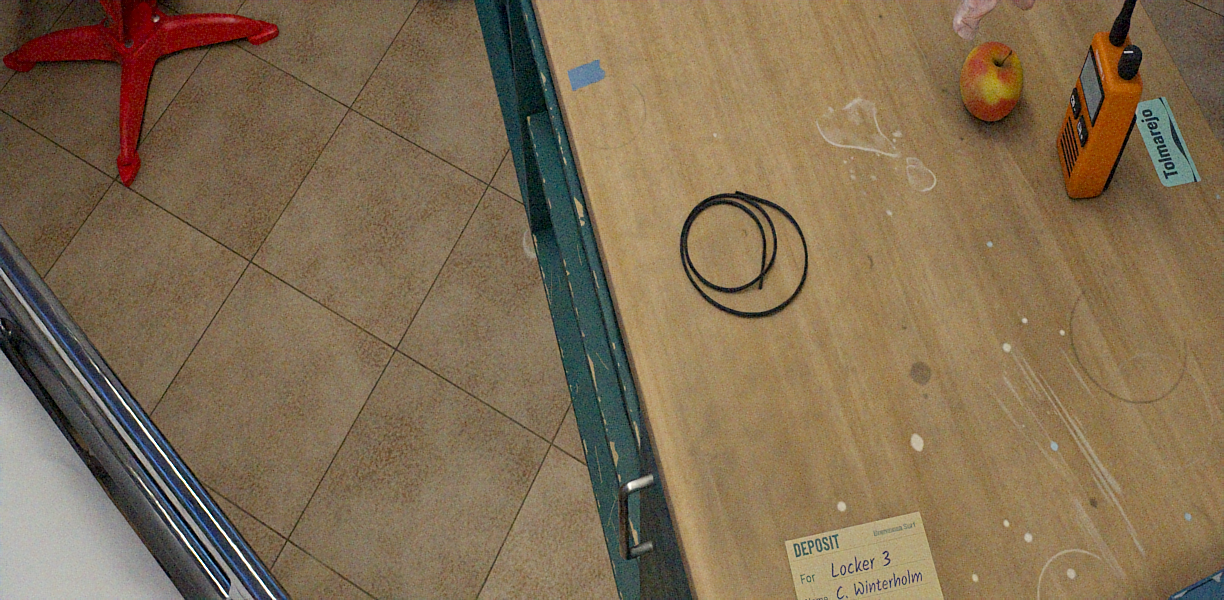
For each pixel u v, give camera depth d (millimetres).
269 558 2038
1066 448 1067
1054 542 1030
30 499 845
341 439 2130
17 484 848
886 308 1132
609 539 1921
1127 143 1207
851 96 1240
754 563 1027
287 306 2250
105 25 2466
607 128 1230
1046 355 1107
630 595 1880
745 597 1014
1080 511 1041
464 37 2523
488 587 2007
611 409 1734
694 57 1268
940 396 1091
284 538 2053
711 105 1240
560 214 1883
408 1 2569
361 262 2288
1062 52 1259
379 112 2442
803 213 1180
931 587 1014
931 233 1166
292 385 2178
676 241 1169
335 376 2184
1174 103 1227
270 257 2297
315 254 2298
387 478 2096
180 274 2285
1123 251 1153
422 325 2226
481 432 2129
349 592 2009
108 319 2246
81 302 2263
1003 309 1128
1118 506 1042
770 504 1049
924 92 1240
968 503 1046
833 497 1051
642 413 1136
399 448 2120
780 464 1065
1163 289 1134
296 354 2206
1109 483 1052
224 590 981
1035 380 1096
